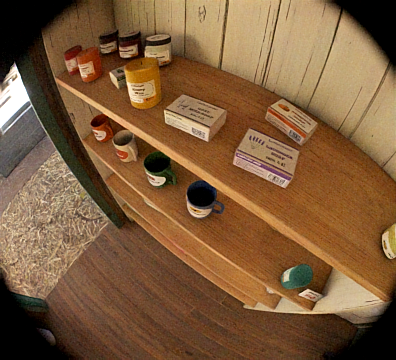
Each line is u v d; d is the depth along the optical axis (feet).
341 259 0.773
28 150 6.385
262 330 3.874
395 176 1.043
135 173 2.302
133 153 2.160
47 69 1.528
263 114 1.263
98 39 1.764
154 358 3.351
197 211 1.888
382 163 1.097
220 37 1.324
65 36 1.350
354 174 1.054
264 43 1.158
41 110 1.785
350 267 0.746
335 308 1.195
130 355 3.308
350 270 0.741
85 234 4.977
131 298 4.202
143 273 4.584
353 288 1.151
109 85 1.413
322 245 0.816
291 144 1.136
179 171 2.342
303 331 3.750
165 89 1.364
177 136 1.115
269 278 1.749
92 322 3.661
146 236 5.106
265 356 3.433
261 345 3.633
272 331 3.841
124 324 3.793
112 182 3.503
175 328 3.883
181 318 4.039
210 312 4.158
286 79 1.276
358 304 0.932
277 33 1.033
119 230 5.129
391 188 1.019
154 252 4.898
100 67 1.457
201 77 1.474
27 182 5.680
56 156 6.370
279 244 1.936
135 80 1.041
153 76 1.067
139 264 4.698
